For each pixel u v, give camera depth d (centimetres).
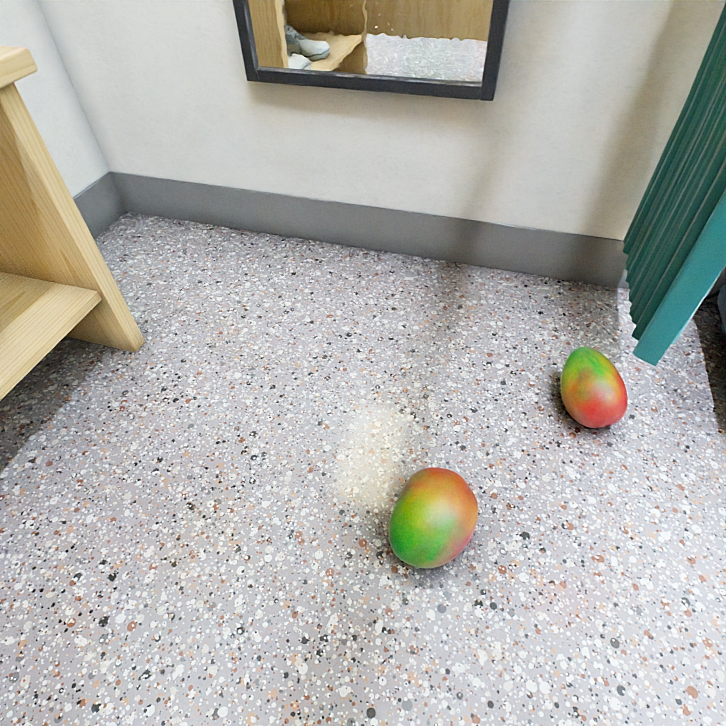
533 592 57.0
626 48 67.4
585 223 86.8
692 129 58.2
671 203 60.2
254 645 54.1
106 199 110.8
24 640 55.0
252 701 50.6
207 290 96.4
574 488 65.7
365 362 82.3
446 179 88.6
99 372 82.4
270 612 56.3
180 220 114.2
